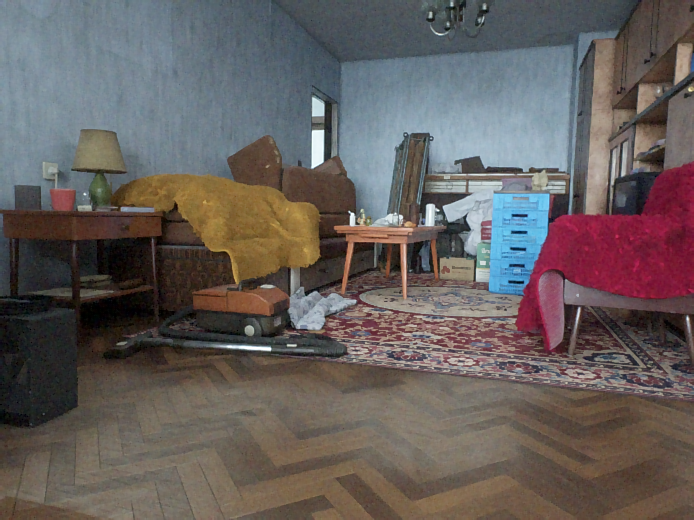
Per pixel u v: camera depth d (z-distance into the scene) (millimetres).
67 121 2617
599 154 4665
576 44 5639
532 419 1495
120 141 2978
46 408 1405
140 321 2712
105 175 2880
